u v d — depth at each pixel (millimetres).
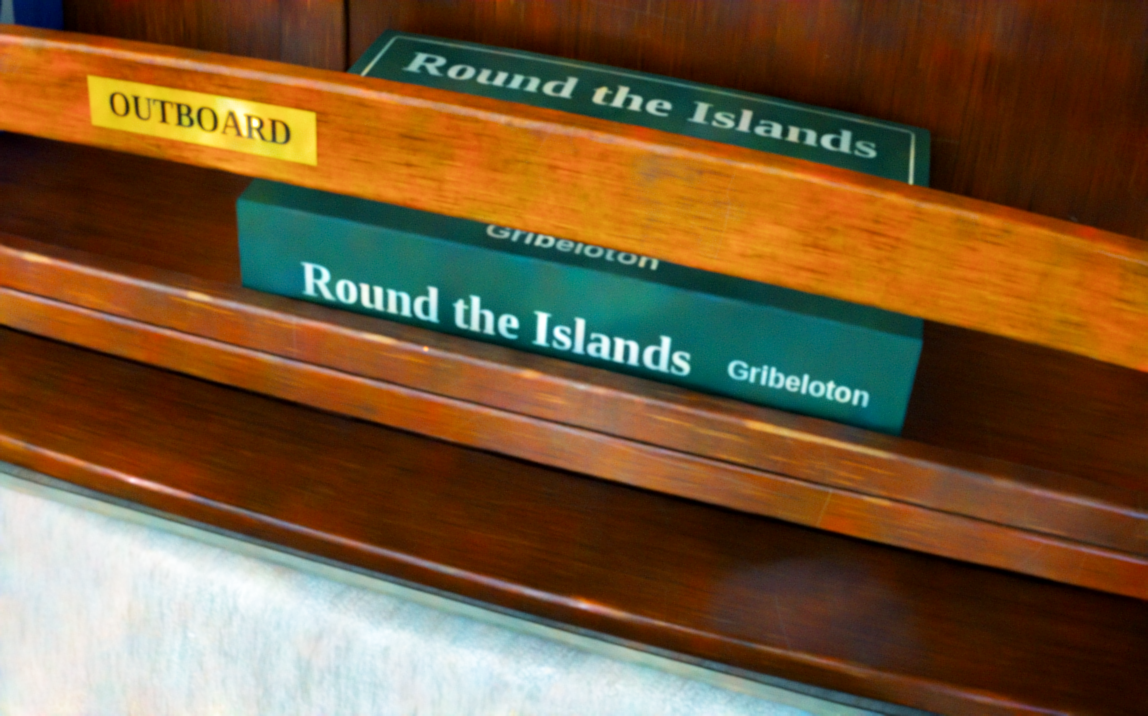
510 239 460
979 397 493
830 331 436
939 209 372
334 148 416
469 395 471
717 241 397
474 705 632
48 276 499
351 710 651
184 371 503
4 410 712
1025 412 488
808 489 452
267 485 683
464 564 649
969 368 507
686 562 659
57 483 698
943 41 539
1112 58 520
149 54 419
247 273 486
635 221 401
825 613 637
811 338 440
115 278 490
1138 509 421
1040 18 521
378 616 639
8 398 720
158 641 677
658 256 405
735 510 694
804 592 647
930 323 529
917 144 537
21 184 572
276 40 625
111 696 707
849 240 385
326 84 407
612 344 461
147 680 691
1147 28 508
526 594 642
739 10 558
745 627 628
